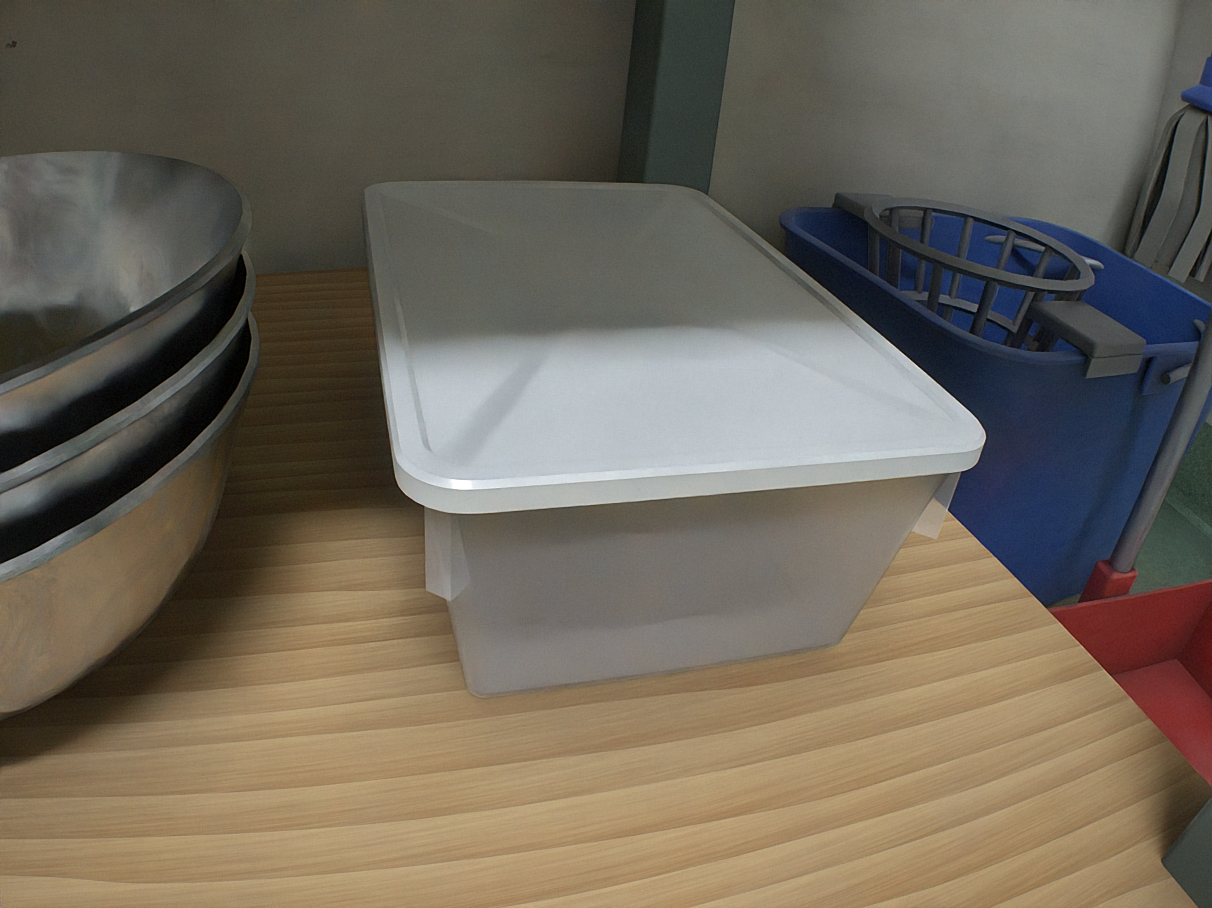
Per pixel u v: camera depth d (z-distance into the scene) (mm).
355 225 612
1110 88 768
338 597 311
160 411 198
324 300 534
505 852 230
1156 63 770
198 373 209
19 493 165
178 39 498
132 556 207
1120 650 597
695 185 586
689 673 297
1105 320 512
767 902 222
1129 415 557
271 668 278
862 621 327
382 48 551
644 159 567
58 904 189
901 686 298
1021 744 276
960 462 248
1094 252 751
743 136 675
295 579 317
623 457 226
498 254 346
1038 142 774
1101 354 479
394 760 253
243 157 557
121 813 219
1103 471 588
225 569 316
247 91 534
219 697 263
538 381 257
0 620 173
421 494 211
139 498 196
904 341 536
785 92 666
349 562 328
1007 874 229
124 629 223
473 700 277
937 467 247
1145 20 736
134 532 201
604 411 245
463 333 280
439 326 283
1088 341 479
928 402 272
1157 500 520
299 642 290
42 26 457
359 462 386
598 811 245
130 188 309
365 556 333
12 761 225
